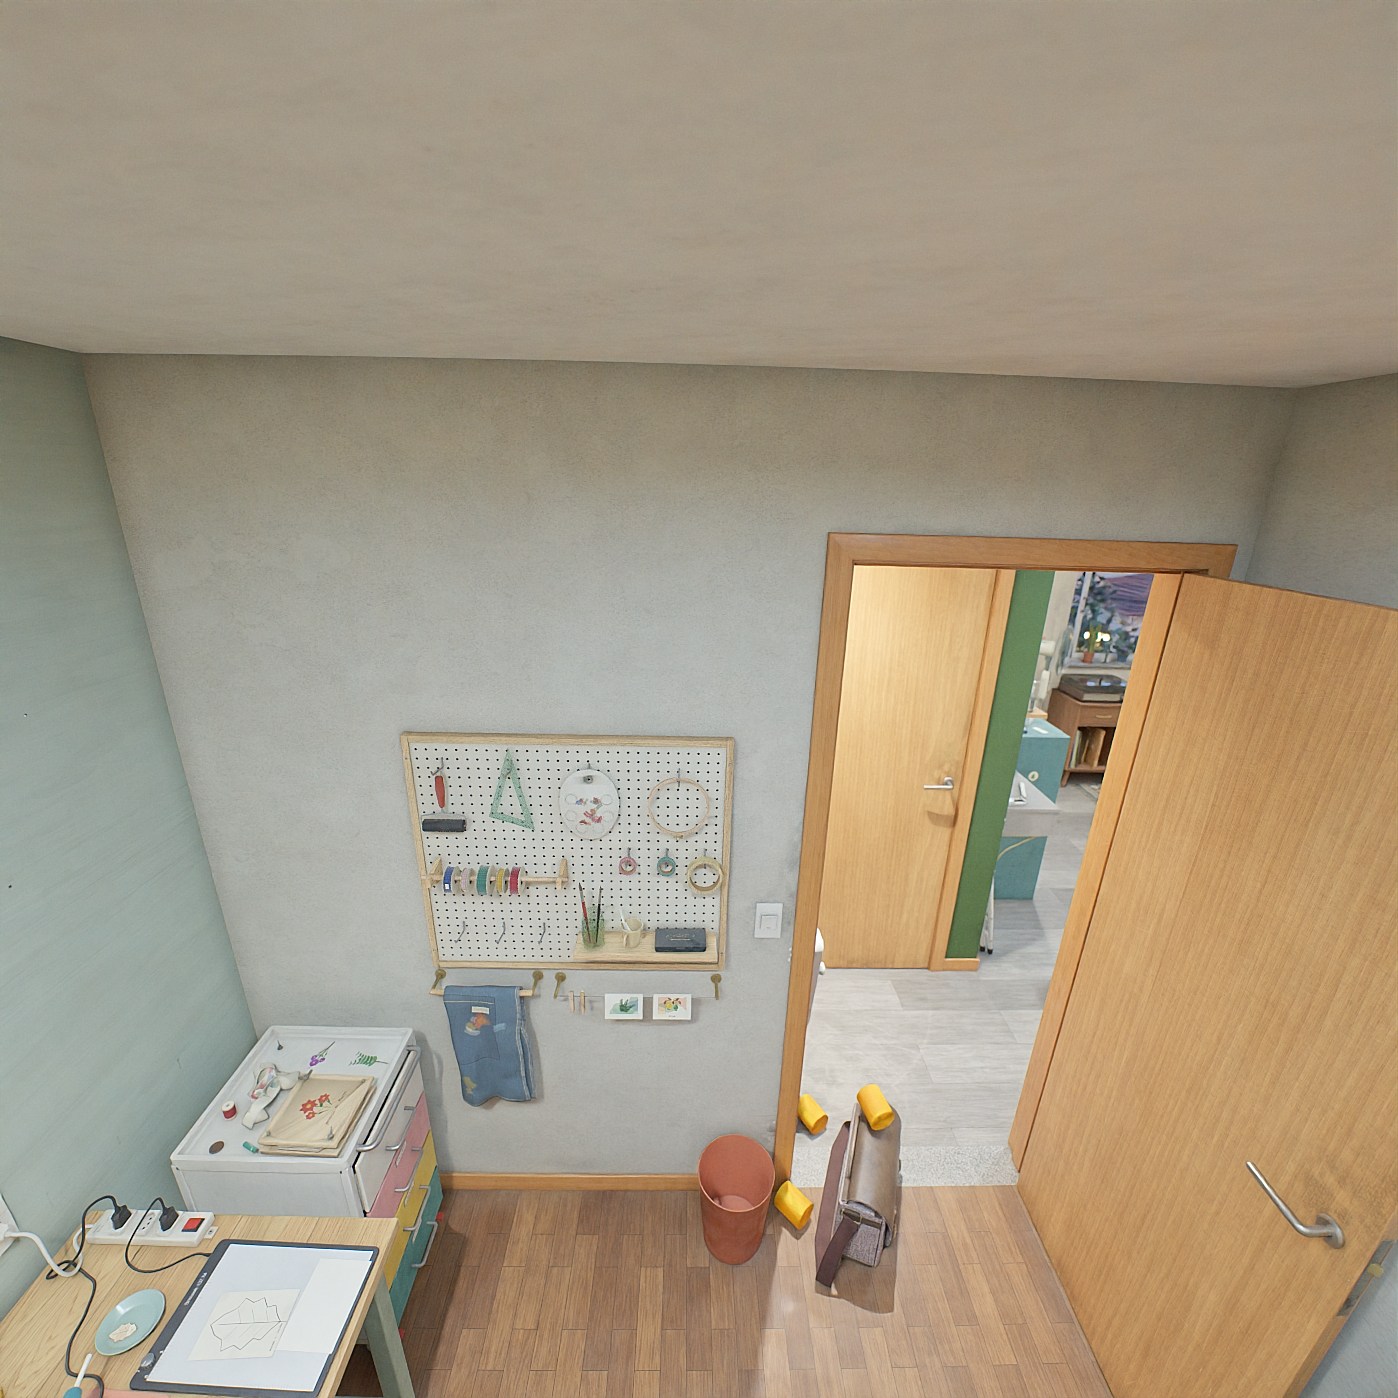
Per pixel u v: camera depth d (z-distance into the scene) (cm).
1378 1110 101.4
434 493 138.6
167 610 145.9
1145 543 143.1
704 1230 193.1
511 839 164.3
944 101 39.4
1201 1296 135.2
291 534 140.9
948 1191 212.0
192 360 129.2
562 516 140.7
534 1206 204.7
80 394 128.8
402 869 169.5
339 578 144.2
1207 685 139.0
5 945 116.0
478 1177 207.0
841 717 268.7
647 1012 186.7
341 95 40.1
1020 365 119.7
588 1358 168.1
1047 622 506.8
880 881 295.8
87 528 131.4
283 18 33.2
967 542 142.4
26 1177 119.4
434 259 70.5
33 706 120.9
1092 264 66.4
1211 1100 134.9
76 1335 111.5
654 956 164.8
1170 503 141.7
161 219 59.8
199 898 164.7
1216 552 144.0
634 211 57.1
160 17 33.0
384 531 141.1
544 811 161.8
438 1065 192.3
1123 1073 162.7
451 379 131.3
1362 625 106.2
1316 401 130.2
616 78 38.1
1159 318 85.2
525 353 121.3
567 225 60.5
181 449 134.7
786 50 35.2
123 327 103.5
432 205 56.5
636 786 159.9
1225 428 136.7
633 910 172.0
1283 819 120.2
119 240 65.1
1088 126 41.5
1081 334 95.3
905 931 305.3
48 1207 123.7
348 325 101.3
